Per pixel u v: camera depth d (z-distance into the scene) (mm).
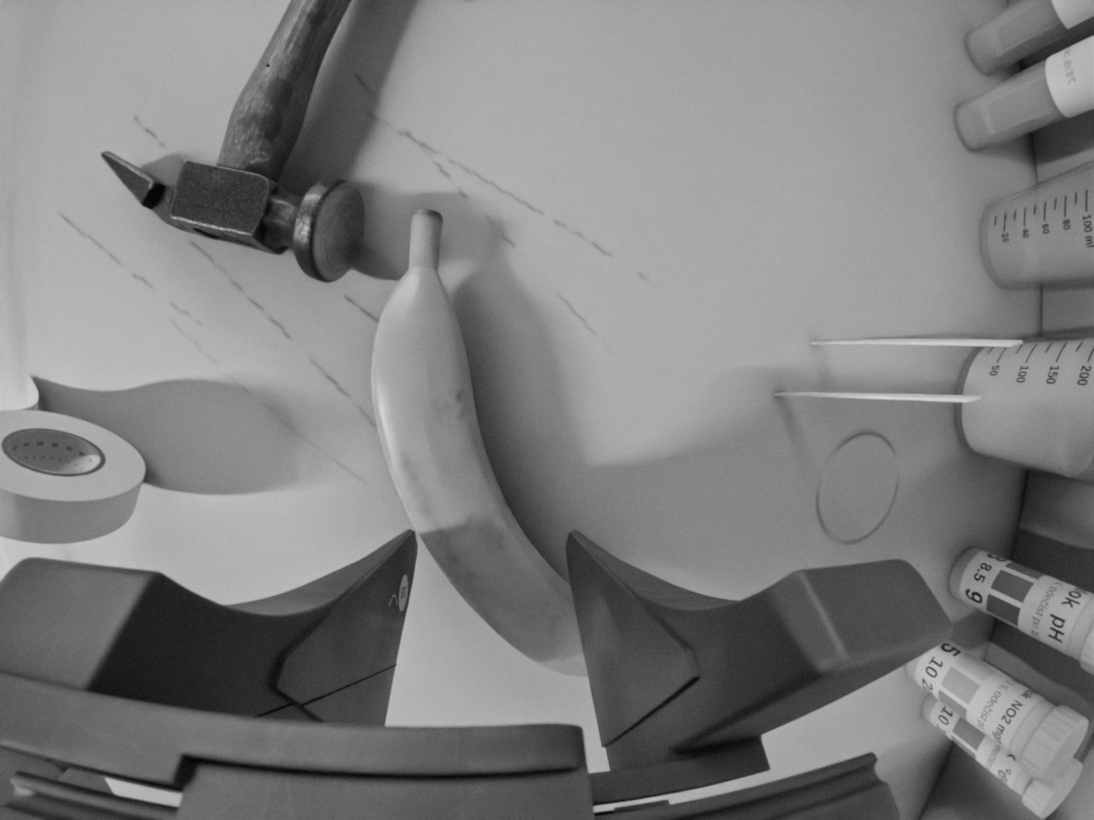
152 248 118
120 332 121
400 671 159
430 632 158
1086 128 137
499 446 150
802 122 147
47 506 82
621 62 133
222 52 110
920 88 152
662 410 158
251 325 129
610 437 156
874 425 176
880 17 143
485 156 132
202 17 105
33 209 105
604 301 147
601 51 131
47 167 103
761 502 172
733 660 51
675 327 153
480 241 137
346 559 148
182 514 135
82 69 99
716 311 154
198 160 116
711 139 143
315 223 100
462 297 140
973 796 218
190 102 111
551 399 150
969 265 172
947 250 168
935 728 234
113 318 119
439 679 162
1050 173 163
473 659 163
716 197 147
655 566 168
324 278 115
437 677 162
